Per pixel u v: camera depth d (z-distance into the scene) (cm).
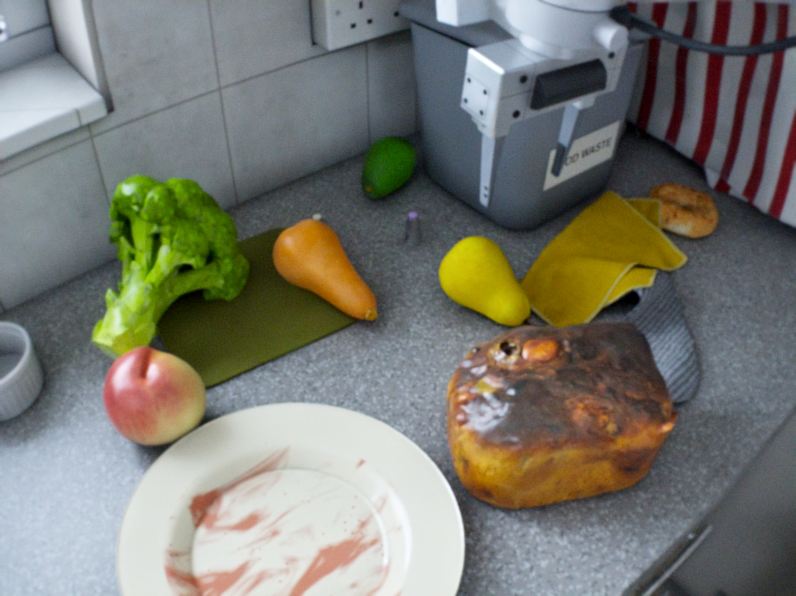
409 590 45.3
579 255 73.1
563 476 49.5
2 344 62.4
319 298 69.7
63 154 64.8
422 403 60.2
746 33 72.7
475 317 67.9
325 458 54.4
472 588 47.3
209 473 52.7
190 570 47.6
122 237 64.5
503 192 74.8
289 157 83.6
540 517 51.5
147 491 50.7
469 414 49.5
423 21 70.9
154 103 68.5
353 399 60.6
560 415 47.3
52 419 58.6
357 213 80.8
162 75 67.3
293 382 62.1
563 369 49.6
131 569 45.7
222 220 61.8
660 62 83.5
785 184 72.4
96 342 59.6
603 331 52.7
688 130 84.6
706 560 125.6
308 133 83.4
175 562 47.2
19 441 56.6
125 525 48.3
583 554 48.9
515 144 69.7
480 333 66.3
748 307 68.2
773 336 64.9
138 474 54.6
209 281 65.6
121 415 52.2
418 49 74.4
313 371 63.0
